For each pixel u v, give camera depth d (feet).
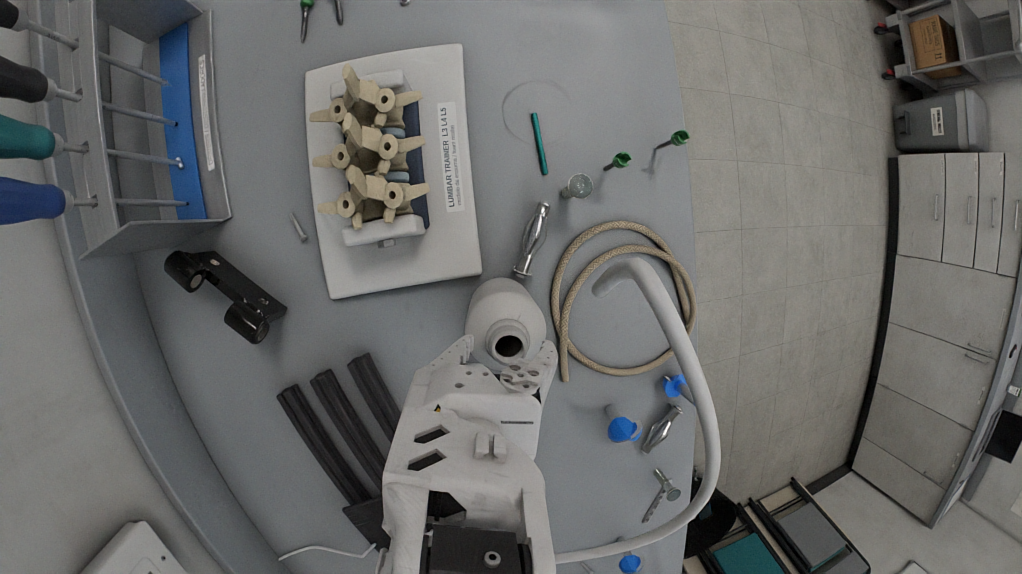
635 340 1.237
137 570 0.438
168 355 0.797
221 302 0.824
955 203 3.641
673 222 1.130
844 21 3.696
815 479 7.242
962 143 3.348
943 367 4.504
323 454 1.001
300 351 0.955
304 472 1.080
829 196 4.735
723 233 4.474
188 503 0.761
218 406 0.912
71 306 0.427
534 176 0.979
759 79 3.831
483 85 0.849
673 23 3.343
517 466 0.433
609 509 1.485
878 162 4.799
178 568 0.584
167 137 0.568
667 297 0.192
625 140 1.002
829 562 5.143
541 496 0.413
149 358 0.716
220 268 0.740
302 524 1.144
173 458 0.750
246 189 0.748
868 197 4.973
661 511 1.581
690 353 0.206
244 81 0.625
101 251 0.396
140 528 0.501
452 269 0.967
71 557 0.290
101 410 0.511
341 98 0.586
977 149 3.200
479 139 0.904
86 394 0.463
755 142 4.142
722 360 5.155
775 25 3.563
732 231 4.498
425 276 0.953
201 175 0.668
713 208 4.320
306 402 0.986
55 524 0.278
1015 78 2.218
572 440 1.310
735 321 4.985
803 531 5.526
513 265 1.052
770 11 3.466
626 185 1.052
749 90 3.862
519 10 0.783
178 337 0.796
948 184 3.660
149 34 0.392
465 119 0.840
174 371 0.820
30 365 0.291
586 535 1.510
